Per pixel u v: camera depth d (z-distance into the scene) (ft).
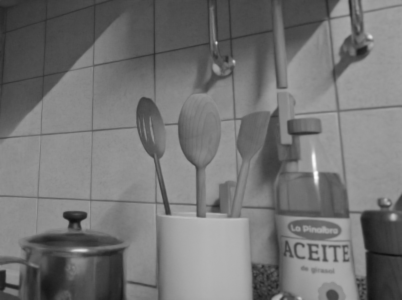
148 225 2.392
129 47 2.687
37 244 1.799
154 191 2.406
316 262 1.316
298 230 1.362
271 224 1.997
